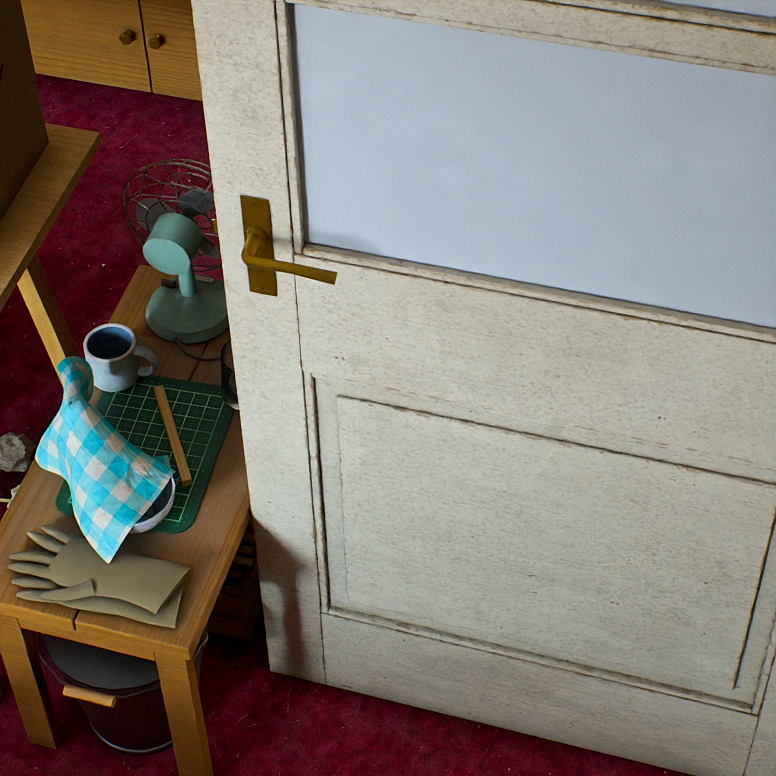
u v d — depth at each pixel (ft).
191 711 8.633
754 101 6.013
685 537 7.753
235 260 7.318
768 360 6.797
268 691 9.602
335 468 8.210
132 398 9.161
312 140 6.774
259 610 9.977
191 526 8.572
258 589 9.742
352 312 7.331
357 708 9.504
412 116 6.532
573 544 8.036
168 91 12.621
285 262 6.969
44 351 11.472
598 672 8.723
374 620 8.996
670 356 6.945
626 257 6.715
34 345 11.514
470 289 7.017
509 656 8.854
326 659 9.392
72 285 11.893
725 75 5.973
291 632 9.300
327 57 6.452
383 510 8.294
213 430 8.983
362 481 8.180
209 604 8.264
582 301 6.888
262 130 6.735
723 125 6.126
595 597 8.278
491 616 8.654
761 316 6.722
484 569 8.388
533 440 7.593
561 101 6.268
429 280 7.054
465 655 8.950
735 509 7.515
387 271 7.099
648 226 6.568
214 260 12.006
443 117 6.489
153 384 9.223
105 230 12.264
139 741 9.236
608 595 8.235
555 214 6.667
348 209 6.984
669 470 7.463
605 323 6.923
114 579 8.269
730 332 6.763
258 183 6.949
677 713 8.743
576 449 7.549
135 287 9.754
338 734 9.397
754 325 6.751
